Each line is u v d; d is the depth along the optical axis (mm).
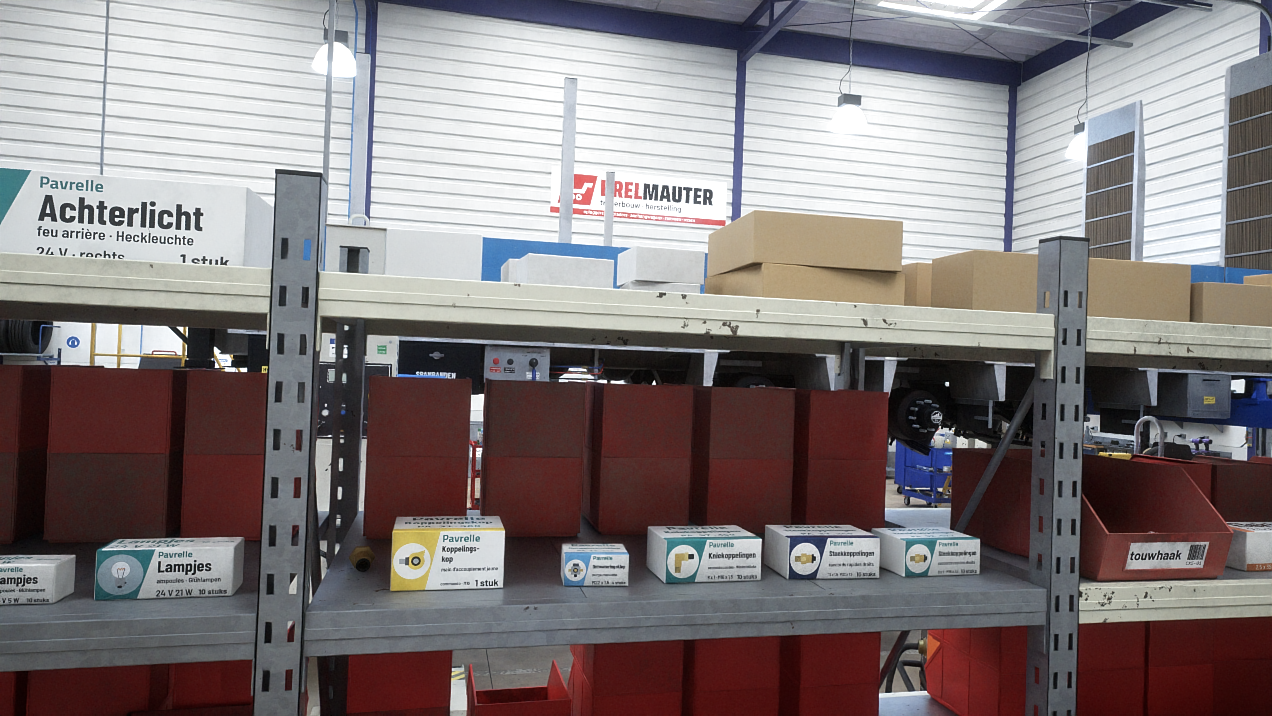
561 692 1376
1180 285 1440
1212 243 12188
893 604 1034
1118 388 6772
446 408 1256
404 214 13694
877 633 1424
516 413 1284
